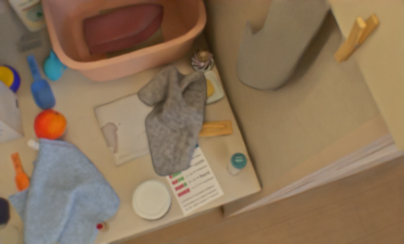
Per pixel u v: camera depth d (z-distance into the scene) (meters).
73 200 0.835
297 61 0.463
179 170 0.902
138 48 0.989
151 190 0.826
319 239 1.730
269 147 0.789
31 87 0.918
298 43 0.438
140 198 0.819
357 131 0.423
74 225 0.850
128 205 0.879
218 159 0.923
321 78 0.488
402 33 0.282
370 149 0.486
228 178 0.910
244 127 0.942
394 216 1.776
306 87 0.538
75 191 0.829
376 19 0.304
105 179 0.876
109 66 0.845
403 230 1.757
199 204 0.887
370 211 1.779
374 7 0.305
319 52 0.473
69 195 0.825
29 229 0.809
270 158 0.805
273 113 0.704
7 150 0.904
